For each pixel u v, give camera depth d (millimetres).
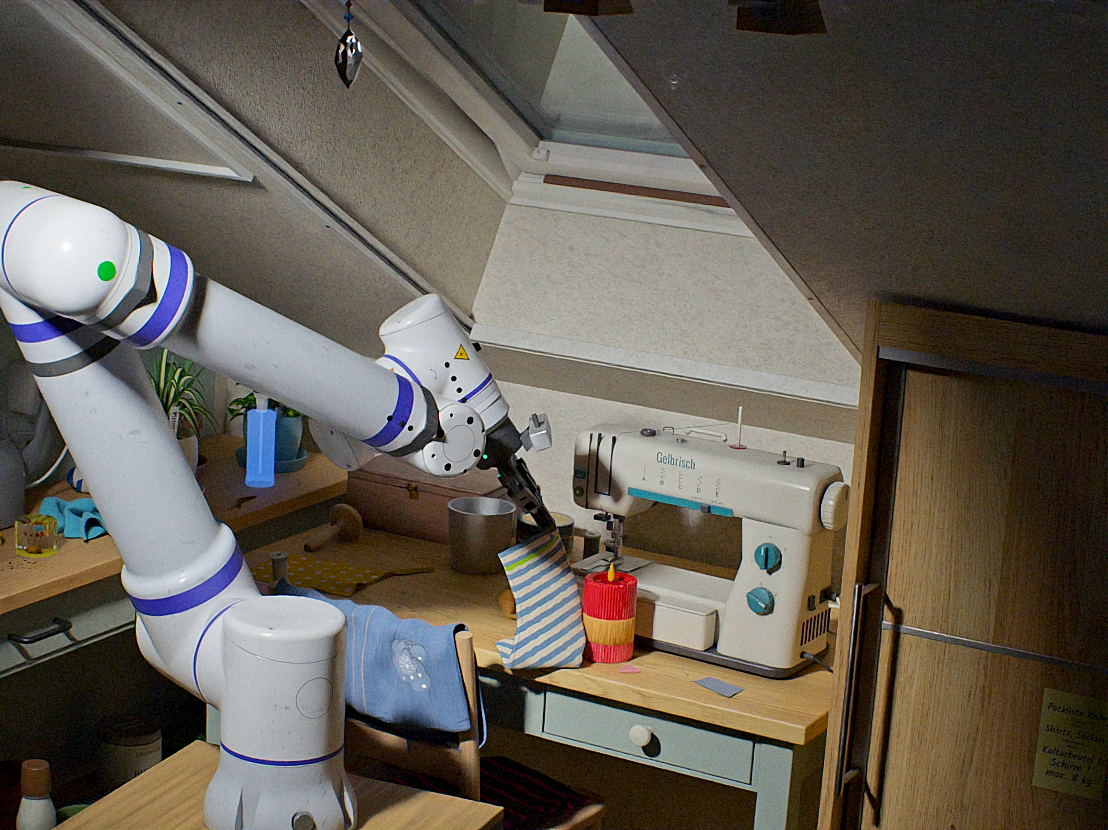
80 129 3260
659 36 2339
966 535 2944
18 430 3749
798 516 3218
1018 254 2621
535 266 3757
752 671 3258
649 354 3600
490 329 3732
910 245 2703
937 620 2983
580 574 3426
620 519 3443
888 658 3027
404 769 3633
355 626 3265
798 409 3548
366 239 3444
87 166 3435
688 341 3599
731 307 3589
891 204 2594
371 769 3625
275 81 3204
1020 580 2918
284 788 2884
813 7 2080
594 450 3386
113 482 2870
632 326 3648
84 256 2602
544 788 3568
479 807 3062
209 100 3047
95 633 3484
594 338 3668
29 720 3888
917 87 2265
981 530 2933
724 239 3634
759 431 3726
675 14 2274
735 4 2012
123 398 2830
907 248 2716
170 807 2991
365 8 3309
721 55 2338
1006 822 2983
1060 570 2889
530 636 3238
